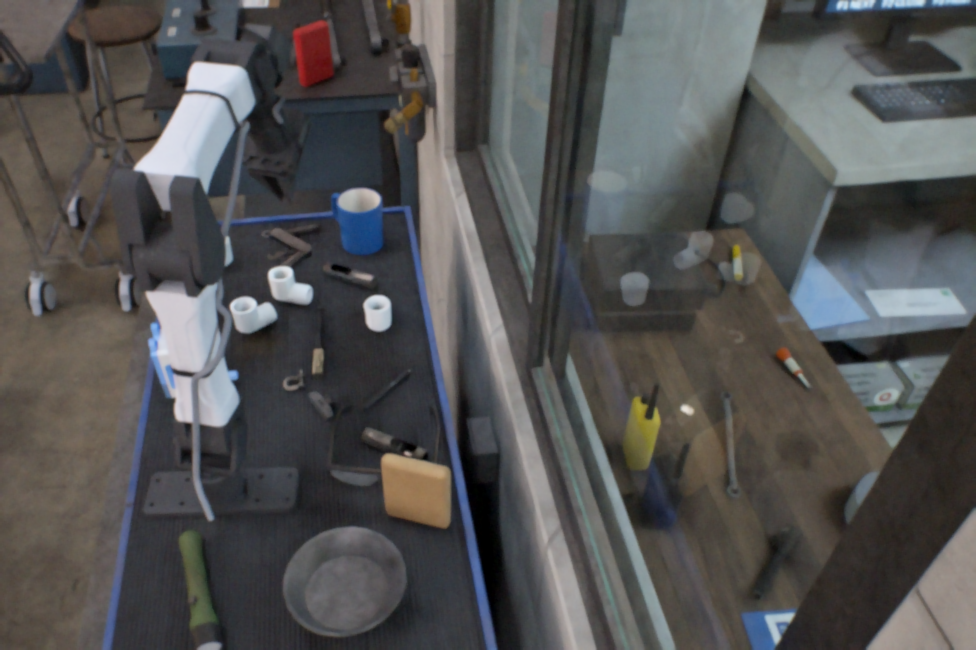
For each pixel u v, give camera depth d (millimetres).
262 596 1015
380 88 2184
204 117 891
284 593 971
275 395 1257
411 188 2391
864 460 1309
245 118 1039
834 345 2647
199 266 865
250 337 1349
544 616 1132
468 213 1604
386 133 3354
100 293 2931
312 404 1246
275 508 1096
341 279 1452
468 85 1613
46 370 2651
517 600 1356
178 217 839
